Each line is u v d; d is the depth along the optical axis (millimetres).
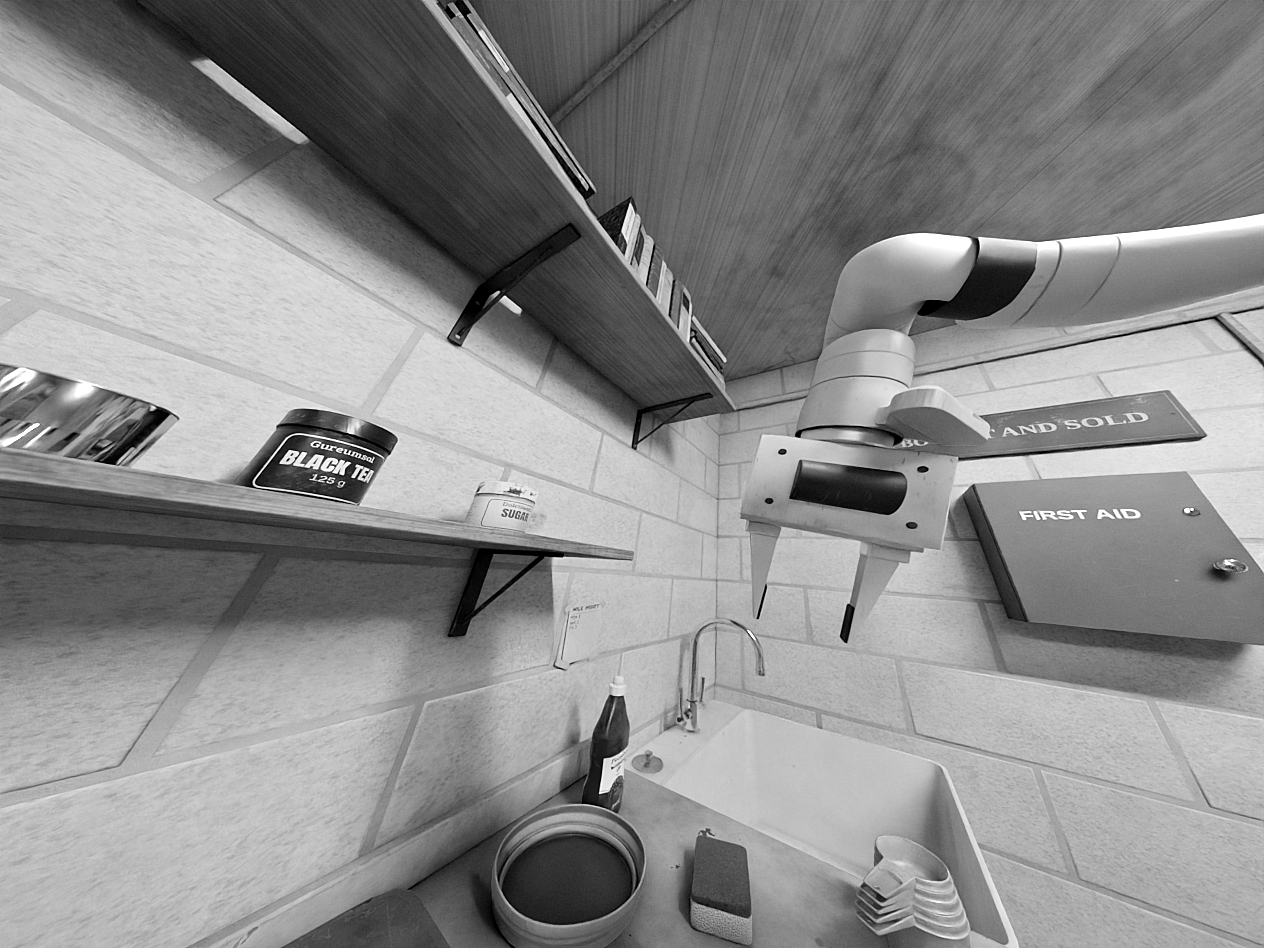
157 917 261
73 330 273
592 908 356
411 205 475
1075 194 872
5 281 253
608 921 325
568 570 681
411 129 390
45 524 250
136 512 283
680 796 554
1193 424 856
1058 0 594
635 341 720
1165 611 673
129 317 296
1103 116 730
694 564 1179
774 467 247
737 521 1393
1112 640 775
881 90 717
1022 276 221
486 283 593
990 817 747
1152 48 637
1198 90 684
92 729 252
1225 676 683
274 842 314
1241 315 918
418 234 532
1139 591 701
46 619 245
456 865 398
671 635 971
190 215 336
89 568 262
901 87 711
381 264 478
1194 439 856
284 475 266
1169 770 667
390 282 484
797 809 869
